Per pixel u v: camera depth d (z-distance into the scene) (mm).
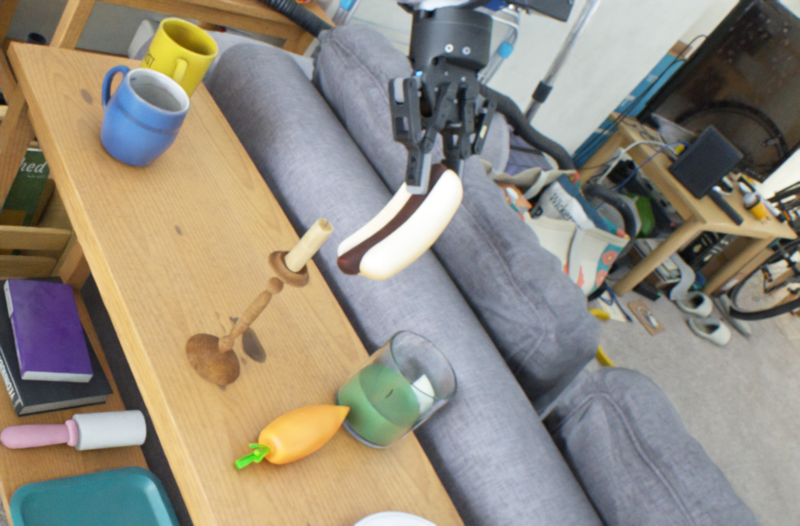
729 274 3018
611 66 2198
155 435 1278
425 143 701
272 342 813
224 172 985
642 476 711
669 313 2820
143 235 846
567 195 1409
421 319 847
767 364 2964
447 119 712
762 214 2632
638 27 2079
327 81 1101
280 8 1545
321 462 730
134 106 857
